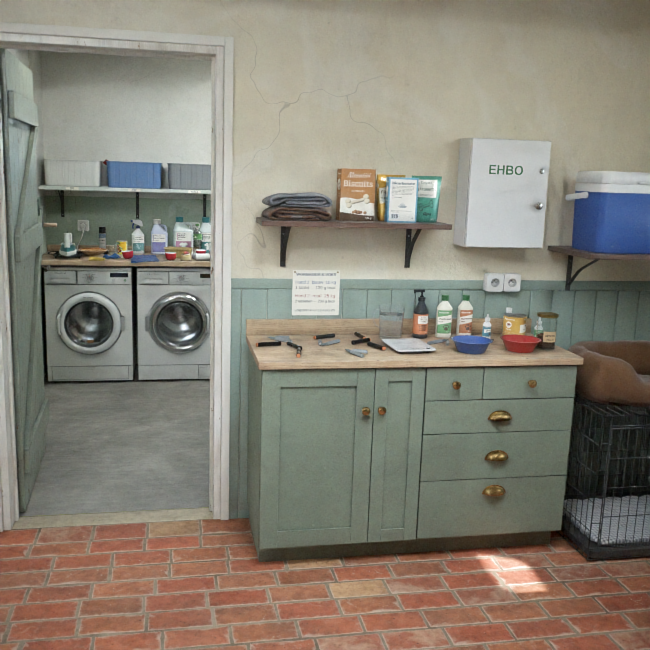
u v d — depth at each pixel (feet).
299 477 10.145
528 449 10.679
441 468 10.483
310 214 10.444
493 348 10.890
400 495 10.475
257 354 10.064
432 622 9.229
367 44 10.805
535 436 10.660
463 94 11.198
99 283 18.321
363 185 10.757
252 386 10.871
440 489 10.543
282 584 9.962
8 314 10.863
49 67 18.945
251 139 10.763
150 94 19.512
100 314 19.832
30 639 8.642
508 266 11.853
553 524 10.993
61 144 19.345
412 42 10.919
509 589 10.039
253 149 10.794
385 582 10.106
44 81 18.986
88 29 10.031
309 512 10.270
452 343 11.123
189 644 8.647
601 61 11.495
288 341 10.790
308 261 11.248
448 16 10.939
